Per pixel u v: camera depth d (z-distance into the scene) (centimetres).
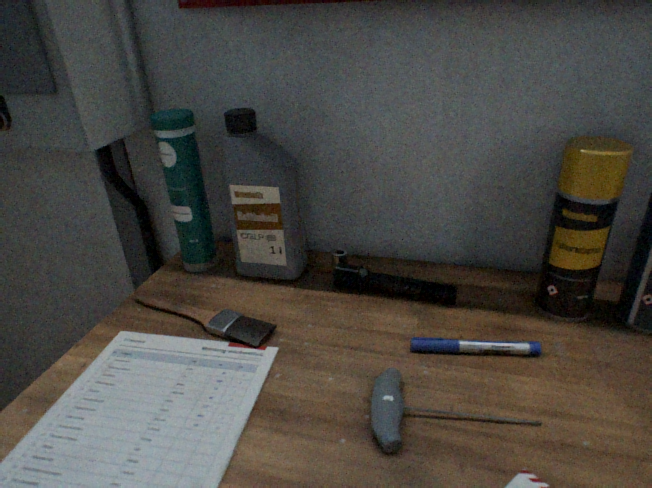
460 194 66.9
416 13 57.6
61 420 48.0
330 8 59.9
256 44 64.6
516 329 57.8
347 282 65.4
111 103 64.8
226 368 53.6
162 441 45.2
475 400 48.3
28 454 44.6
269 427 46.5
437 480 40.8
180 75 69.8
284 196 62.8
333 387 50.8
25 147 64.6
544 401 47.8
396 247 73.7
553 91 57.6
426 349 54.4
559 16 53.8
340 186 71.3
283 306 64.1
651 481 39.9
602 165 49.0
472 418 46.4
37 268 99.0
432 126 63.5
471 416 45.9
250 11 62.8
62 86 58.4
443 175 66.2
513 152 62.2
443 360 53.6
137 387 51.6
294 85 65.9
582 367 51.8
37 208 90.7
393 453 43.3
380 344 56.5
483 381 50.6
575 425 45.1
